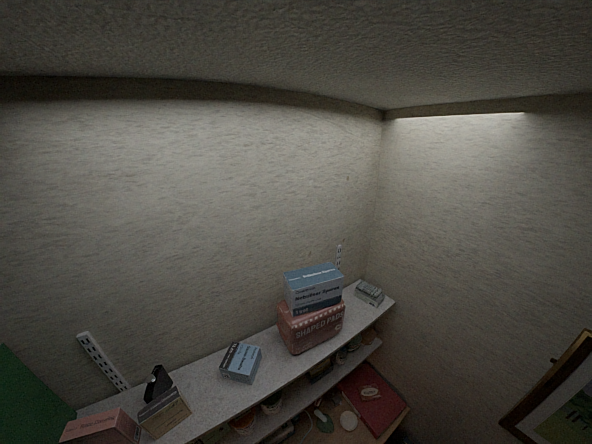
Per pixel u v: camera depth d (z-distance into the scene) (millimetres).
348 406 898
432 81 372
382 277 926
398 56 279
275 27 212
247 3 167
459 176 562
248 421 529
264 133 503
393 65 315
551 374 389
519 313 466
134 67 273
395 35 220
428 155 634
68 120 274
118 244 378
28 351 308
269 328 704
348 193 756
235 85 424
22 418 243
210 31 209
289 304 571
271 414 618
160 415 351
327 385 726
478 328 572
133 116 332
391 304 795
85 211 327
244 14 184
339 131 643
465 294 601
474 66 276
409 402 878
